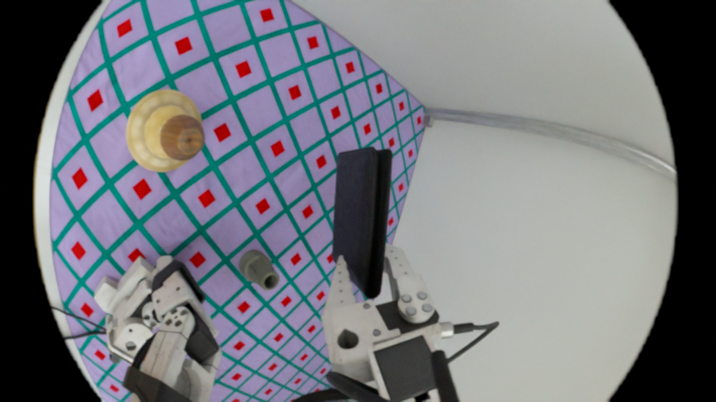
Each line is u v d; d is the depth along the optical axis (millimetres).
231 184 274
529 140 398
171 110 163
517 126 398
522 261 385
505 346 374
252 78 256
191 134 99
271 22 247
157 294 156
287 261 363
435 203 513
